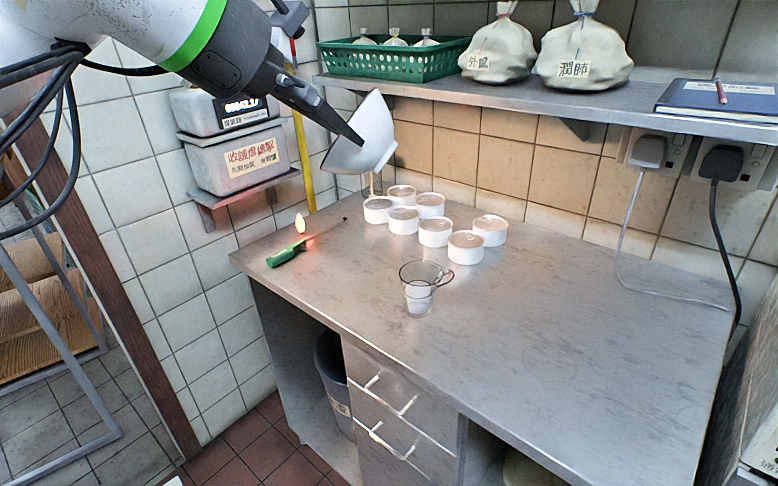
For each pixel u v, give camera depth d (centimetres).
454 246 93.4
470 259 93.8
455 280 90.0
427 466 83.3
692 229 84.8
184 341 131.6
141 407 167.8
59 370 186.4
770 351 56.6
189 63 36.7
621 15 77.5
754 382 58.2
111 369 186.4
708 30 70.4
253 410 163.7
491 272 91.8
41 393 176.8
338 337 140.7
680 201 84.1
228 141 106.2
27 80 35.7
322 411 148.5
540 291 85.3
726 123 55.1
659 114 59.9
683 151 66.2
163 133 107.4
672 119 58.9
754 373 60.3
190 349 134.2
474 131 109.0
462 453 75.7
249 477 140.9
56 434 159.2
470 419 70.5
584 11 68.9
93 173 98.7
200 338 135.8
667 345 71.1
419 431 79.5
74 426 161.9
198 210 121.3
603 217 96.0
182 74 38.3
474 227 101.4
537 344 72.9
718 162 62.0
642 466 53.8
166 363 129.2
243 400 159.7
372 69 95.4
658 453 55.1
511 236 104.5
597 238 99.1
